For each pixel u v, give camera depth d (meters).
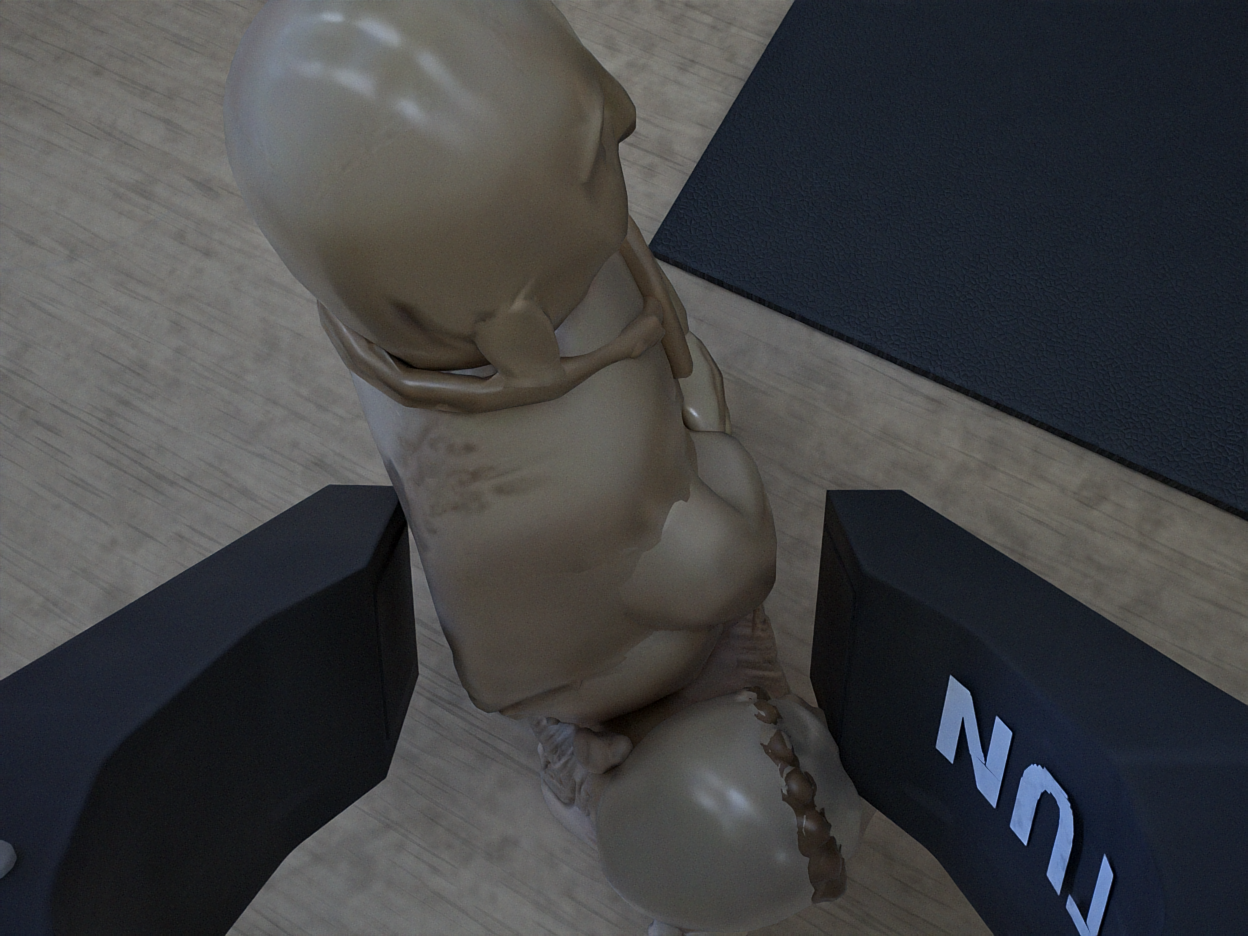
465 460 0.081
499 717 0.163
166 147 0.201
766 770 0.104
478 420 0.080
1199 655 0.157
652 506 0.089
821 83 0.190
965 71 0.188
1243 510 0.160
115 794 0.076
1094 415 0.167
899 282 0.177
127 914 0.078
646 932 0.152
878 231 0.180
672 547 0.093
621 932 0.152
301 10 0.056
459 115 0.057
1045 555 0.163
